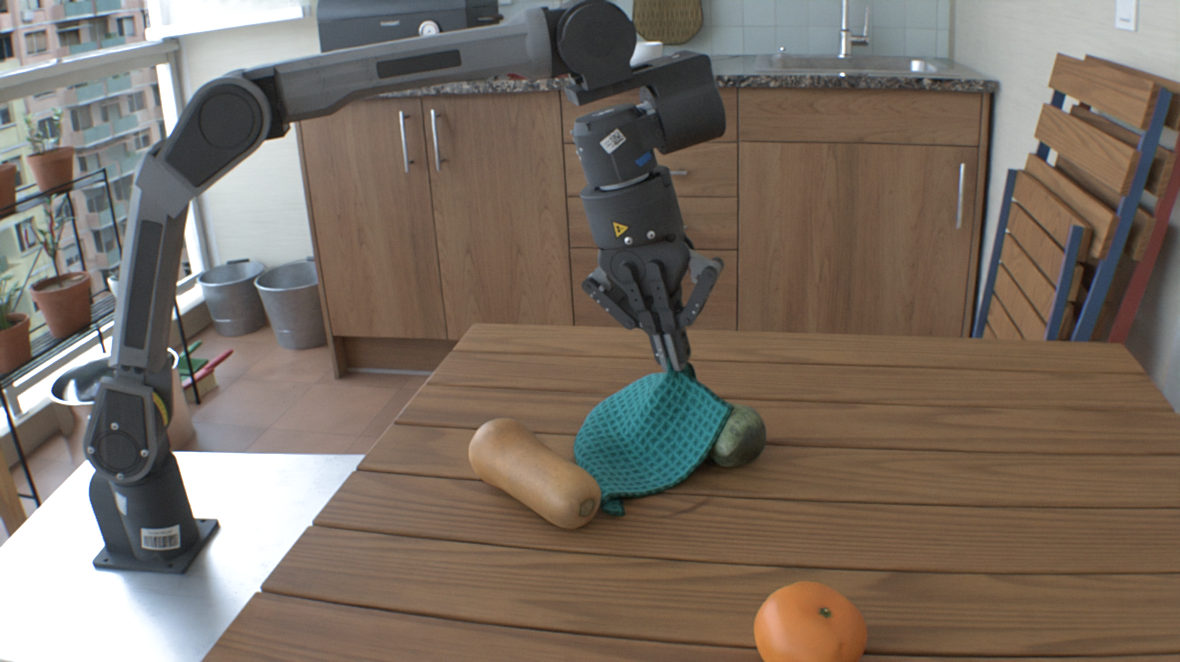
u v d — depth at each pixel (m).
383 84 0.610
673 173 2.213
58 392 2.255
